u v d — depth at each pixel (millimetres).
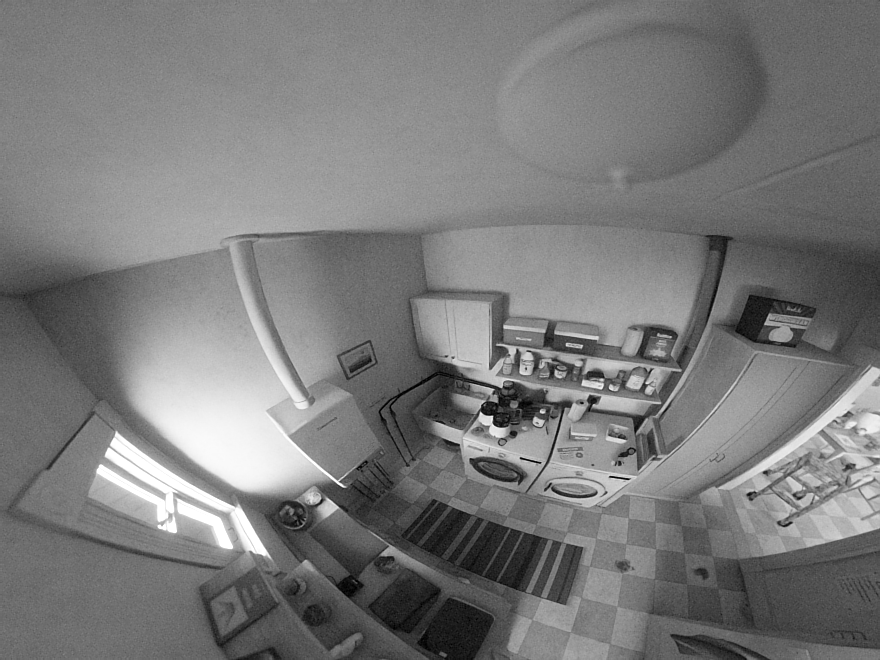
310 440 848
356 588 414
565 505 1355
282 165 221
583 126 96
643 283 1050
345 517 883
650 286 1029
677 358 1028
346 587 420
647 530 802
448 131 211
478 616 285
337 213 642
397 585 459
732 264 613
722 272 677
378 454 1287
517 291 1587
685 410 944
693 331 873
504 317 1749
